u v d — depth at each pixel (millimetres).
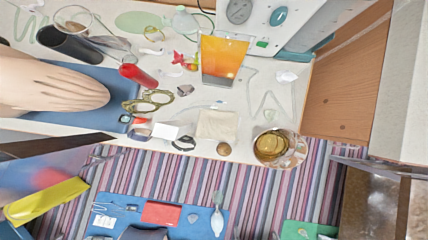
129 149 1028
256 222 1029
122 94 327
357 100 253
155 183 1052
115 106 325
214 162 1061
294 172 1053
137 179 1055
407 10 212
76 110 235
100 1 367
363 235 860
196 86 350
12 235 840
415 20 199
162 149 339
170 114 345
